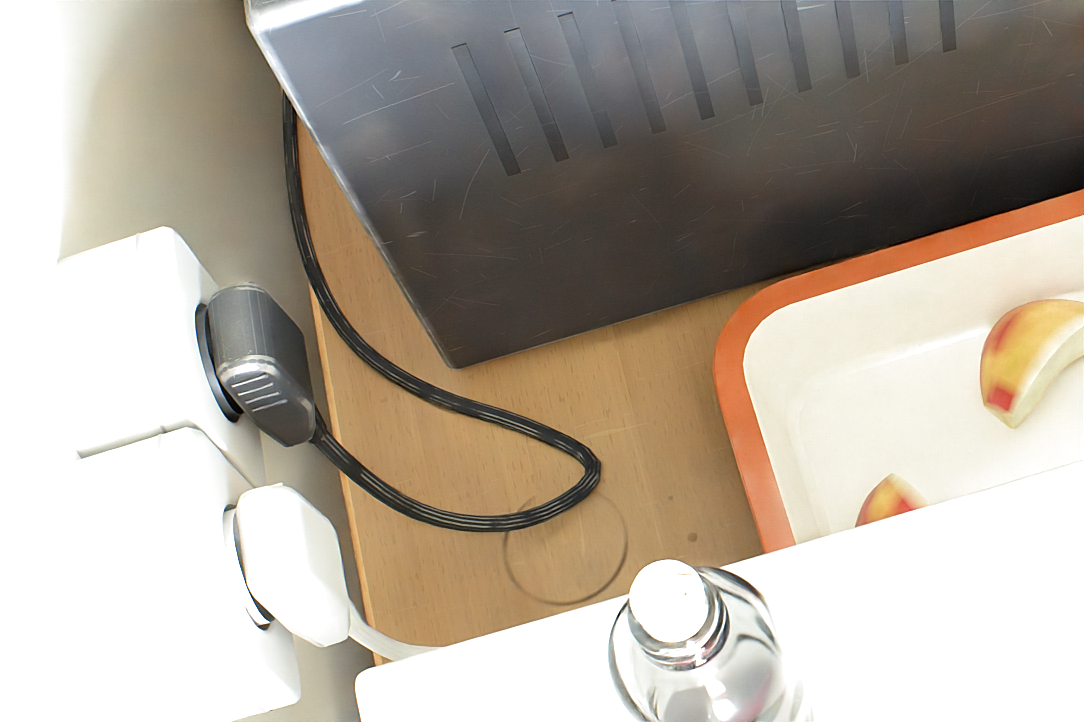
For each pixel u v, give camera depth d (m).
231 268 0.802
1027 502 0.509
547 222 0.726
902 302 0.789
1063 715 0.483
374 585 0.778
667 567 0.396
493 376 0.819
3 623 0.463
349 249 0.850
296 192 0.857
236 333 0.584
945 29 0.696
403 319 0.833
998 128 0.765
